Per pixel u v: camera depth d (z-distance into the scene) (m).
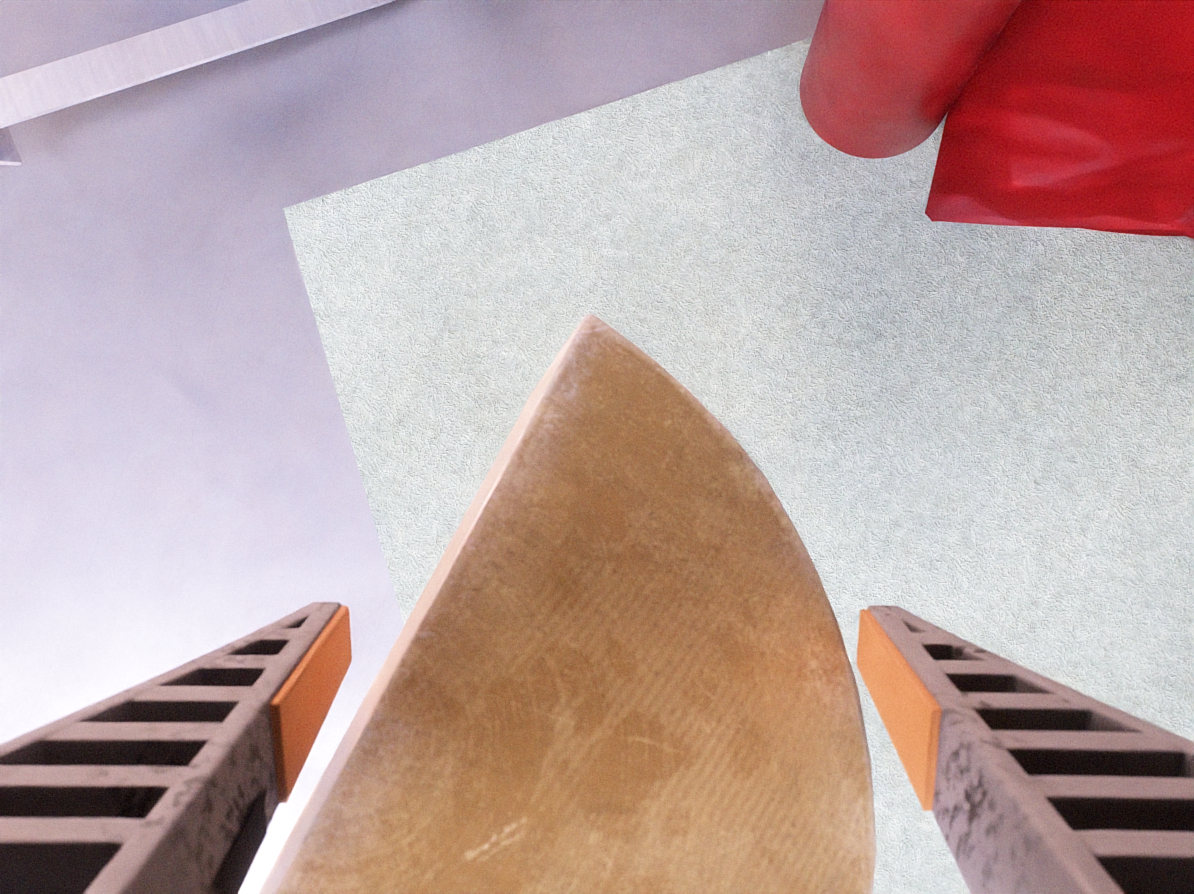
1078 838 0.080
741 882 0.118
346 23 0.386
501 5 0.385
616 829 0.116
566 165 0.370
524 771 0.115
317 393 0.363
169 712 0.105
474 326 0.361
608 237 0.364
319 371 0.364
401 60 0.383
